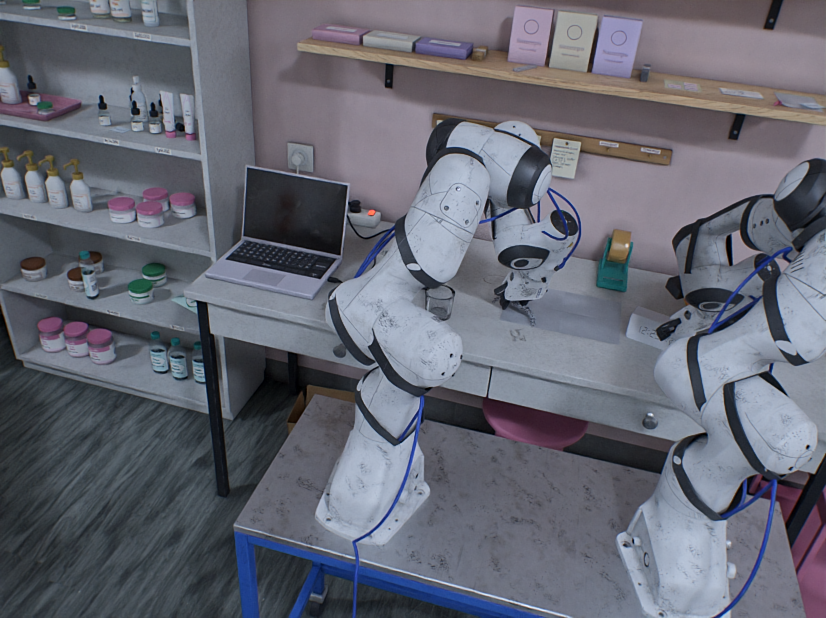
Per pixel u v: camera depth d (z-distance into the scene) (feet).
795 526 5.427
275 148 7.210
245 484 7.380
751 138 5.925
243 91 6.811
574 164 6.357
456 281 6.293
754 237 4.040
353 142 6.939
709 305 4.616
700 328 5.284
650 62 5.843
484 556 3.870
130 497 7.126
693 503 3.550
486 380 5.551
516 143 3.710
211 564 6.528
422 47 5.773
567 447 8.128
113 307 7.807
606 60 5.588
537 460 4.532
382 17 6.255
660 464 7.887
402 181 7.006
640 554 3.862
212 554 6.621
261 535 3.911
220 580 6.392
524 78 5.484
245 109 6.923
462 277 6.362
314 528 3.949
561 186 6.585
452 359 3.469
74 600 6.123
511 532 4.024
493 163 3.678
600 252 6.810
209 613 6.110
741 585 3.828
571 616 3.594
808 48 5.485
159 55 6.996
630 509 4.235
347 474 3.948
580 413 5.462
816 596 6.413
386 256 3.637
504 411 6.395
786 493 7.413
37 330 8.779
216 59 6.224
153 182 7.796
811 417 5.009
